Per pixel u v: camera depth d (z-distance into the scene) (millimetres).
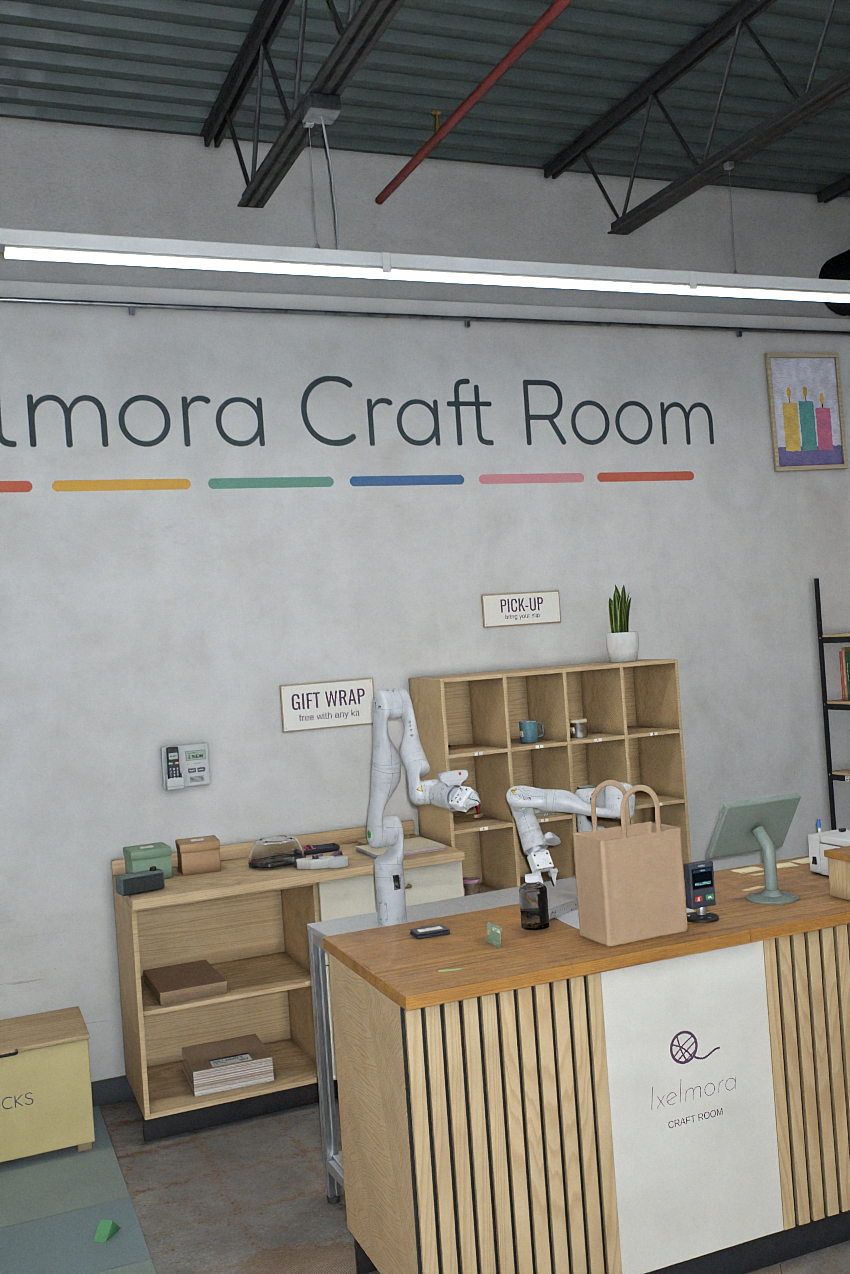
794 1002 3254
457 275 3915
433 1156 2843
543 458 5472
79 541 4680
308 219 5165
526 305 5458
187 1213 3721
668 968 3091
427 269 3877
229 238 5031
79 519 4682
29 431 4618
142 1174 4021
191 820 4818
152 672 4774
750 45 4546
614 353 5630
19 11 3971
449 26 4238
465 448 5323
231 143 5045
